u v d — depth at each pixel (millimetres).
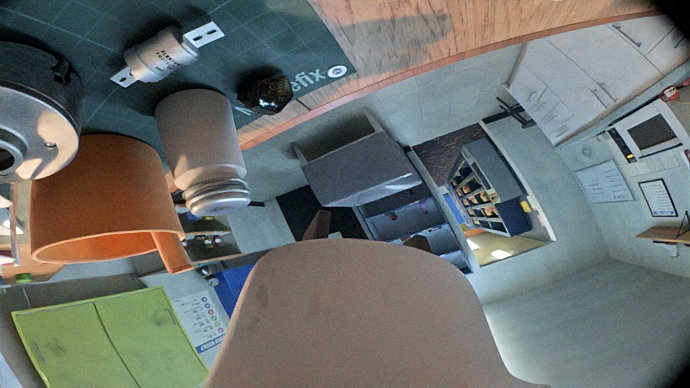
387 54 168
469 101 1991
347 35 137
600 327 994
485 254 3998
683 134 428
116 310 1131
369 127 2098
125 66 94
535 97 1402
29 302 746
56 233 108
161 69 97
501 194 3308
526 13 118
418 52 170
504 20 130
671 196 849
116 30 76
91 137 143
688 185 670
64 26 57
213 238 2028
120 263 1484
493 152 3376
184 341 1369
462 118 2412
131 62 86
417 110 1969
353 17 120
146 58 87
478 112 2329
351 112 1740
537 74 1187
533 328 1470
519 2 105
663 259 1008
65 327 820
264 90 148
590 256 1962
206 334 1717
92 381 721
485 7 114
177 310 1653
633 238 1395
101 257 198
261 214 3463
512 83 1553
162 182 191
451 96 1819
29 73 53
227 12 92
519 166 2396
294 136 1890
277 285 53
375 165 1645
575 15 111
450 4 112
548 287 2056
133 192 151
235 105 185
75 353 767
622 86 613
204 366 1334
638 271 1273
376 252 60
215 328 1829
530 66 1189
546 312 1606
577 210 2084
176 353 1257
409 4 111
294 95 195
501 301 2287
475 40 159
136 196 152
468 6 114
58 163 103
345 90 211
